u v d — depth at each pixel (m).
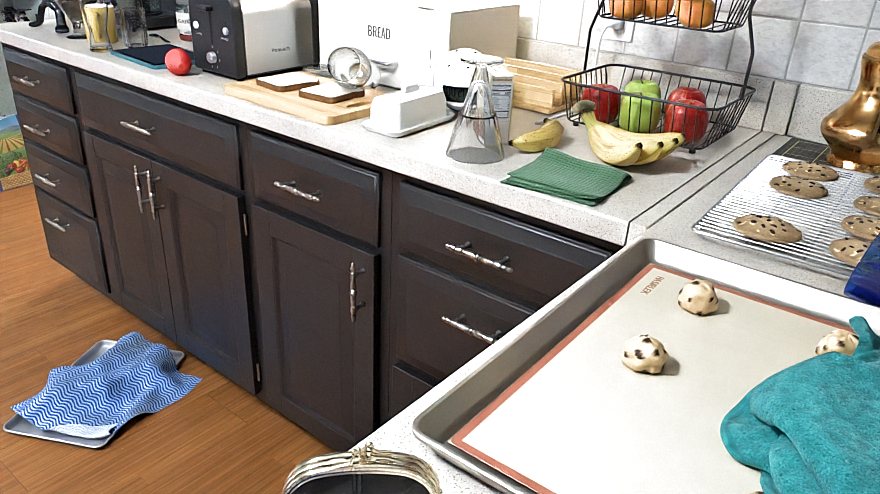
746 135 1.333
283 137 1.403
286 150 1.387
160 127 1.659
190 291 1.837
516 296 1.145
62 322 2.296
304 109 1.311
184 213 1.723
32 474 1.692
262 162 1.442
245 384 1.804
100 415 1.889
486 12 1.476
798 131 1.322
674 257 0.812
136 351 2.070
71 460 1.739
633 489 0.490
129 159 1.813
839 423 0.469
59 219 2.254
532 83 1.460
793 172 1.083
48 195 2.278
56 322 2.295
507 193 1.047
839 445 0.451
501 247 1.105
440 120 1.309
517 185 1.032
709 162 1.176
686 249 0.804
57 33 2.017
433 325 1.267
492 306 1.164
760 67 1.345
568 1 1.552
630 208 0.976
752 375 0.619
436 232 1.186
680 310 0.717
